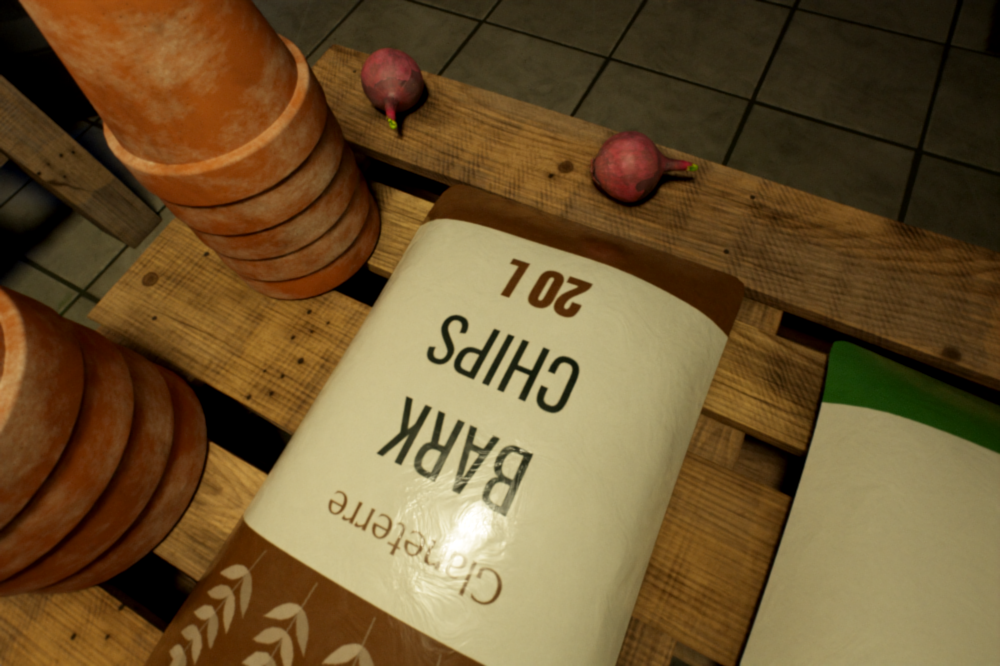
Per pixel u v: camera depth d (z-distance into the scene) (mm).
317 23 1210
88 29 305
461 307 430
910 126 968
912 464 376
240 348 535
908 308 506
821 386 479
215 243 467
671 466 414
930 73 1021
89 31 306
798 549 386
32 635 433
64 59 331
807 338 633
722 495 444
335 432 389
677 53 1092
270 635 348
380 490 362
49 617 438
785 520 432
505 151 624
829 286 522
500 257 465
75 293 928
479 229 493
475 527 349
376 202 604
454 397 388
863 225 550
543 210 586
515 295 435
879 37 1073
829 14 1115
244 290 565
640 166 522
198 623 370
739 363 494
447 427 377
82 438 358
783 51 1074
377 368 409
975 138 946
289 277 512
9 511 322
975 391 588
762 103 1019
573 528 353
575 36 1133
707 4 1154
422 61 1131
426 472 364
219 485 476
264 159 395
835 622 337
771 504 438
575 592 344
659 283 463
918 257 529
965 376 490
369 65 607
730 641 398
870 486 376
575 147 620
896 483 370
